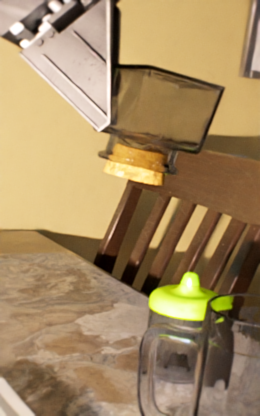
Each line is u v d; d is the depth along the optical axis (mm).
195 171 1194
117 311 907
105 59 453
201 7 1500
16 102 1358
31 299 923
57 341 775
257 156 1667
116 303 942
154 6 1448
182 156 1237
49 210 1445
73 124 1425
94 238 1511
